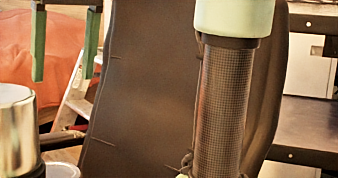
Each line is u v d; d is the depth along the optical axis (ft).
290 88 7.613
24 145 1.508
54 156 7.332
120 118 4.083
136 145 3.925
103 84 4.343
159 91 3.921
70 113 7.532
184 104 3.769
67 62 9.769
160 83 3.923
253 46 1.202
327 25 4.314
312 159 4.611
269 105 3.340
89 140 4.273
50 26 10.150
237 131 1.266
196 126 1.362
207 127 1.266
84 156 4.280
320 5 5.952
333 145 4.842
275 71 3.318
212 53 1.219
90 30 2.151
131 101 4.064
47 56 9.390
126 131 4.006
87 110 7.015
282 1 3.272
